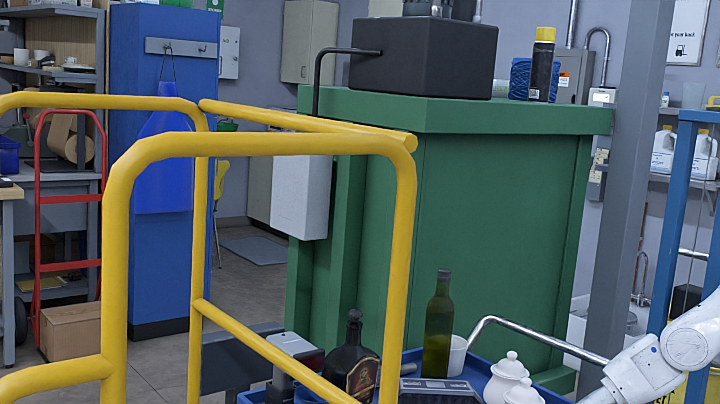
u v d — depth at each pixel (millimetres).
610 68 4346
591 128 2249
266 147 710
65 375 624
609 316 2370
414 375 1614
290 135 732
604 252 2373
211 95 3866
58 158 4275
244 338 1181
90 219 4045
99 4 3948
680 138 1947
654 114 2282
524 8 4836
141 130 3576
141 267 3797
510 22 4937
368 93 1956
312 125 991
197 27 3743
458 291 2094
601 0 4371
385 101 1901
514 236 2213
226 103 1204
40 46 4953
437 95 1865
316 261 2319
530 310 2342
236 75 6313
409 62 1862
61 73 3771
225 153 685
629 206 2295
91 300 4138
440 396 1365
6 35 5235
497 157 2091
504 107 1966
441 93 1872
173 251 3898
